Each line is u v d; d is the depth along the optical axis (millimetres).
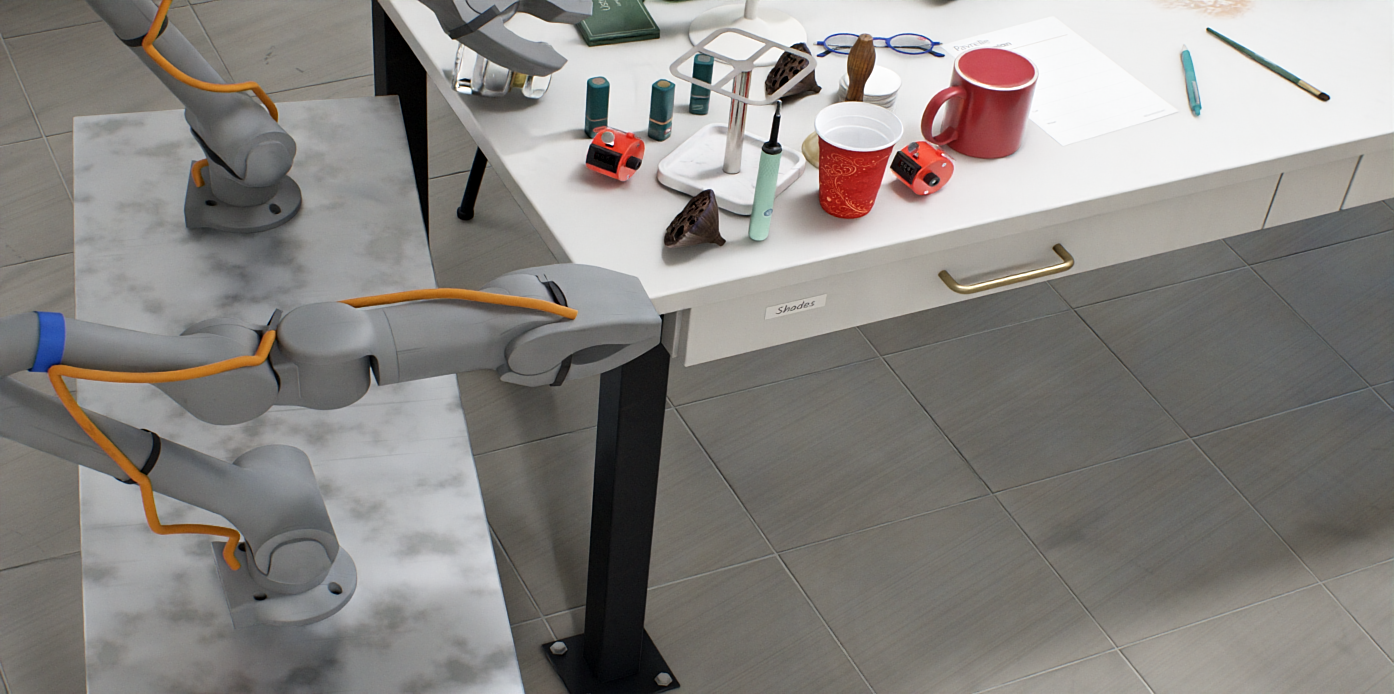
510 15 2055
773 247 2064
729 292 2038
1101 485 2881
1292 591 2760
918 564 2752
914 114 2243
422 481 1943
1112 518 2836
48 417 1587
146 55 1995
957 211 2126
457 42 2284
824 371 3014
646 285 2010
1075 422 2968
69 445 1605
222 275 2133
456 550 1883
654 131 2169
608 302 1688
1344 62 2380
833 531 2785
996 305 3142
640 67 2272
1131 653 2663
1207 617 2715
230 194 2171
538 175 2122
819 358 3031
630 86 2245
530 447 2861
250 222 2179
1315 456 2950
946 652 2645
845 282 2123
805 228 2089
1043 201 2148
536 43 2053
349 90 3428
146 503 1646
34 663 2530
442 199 3237
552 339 1659
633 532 2364
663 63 2280
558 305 1661
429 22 2309
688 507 2799
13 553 2656
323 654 1786
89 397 1992
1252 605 2738
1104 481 2887
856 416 2948
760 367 3008
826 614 2678
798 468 2866
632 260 2035
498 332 1654
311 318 1630
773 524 2787
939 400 2983
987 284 2161
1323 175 2326
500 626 1823
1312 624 2717
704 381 2979
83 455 1618
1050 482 2878
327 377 1625
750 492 2827
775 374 3000
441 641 1806
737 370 3000
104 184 2227
